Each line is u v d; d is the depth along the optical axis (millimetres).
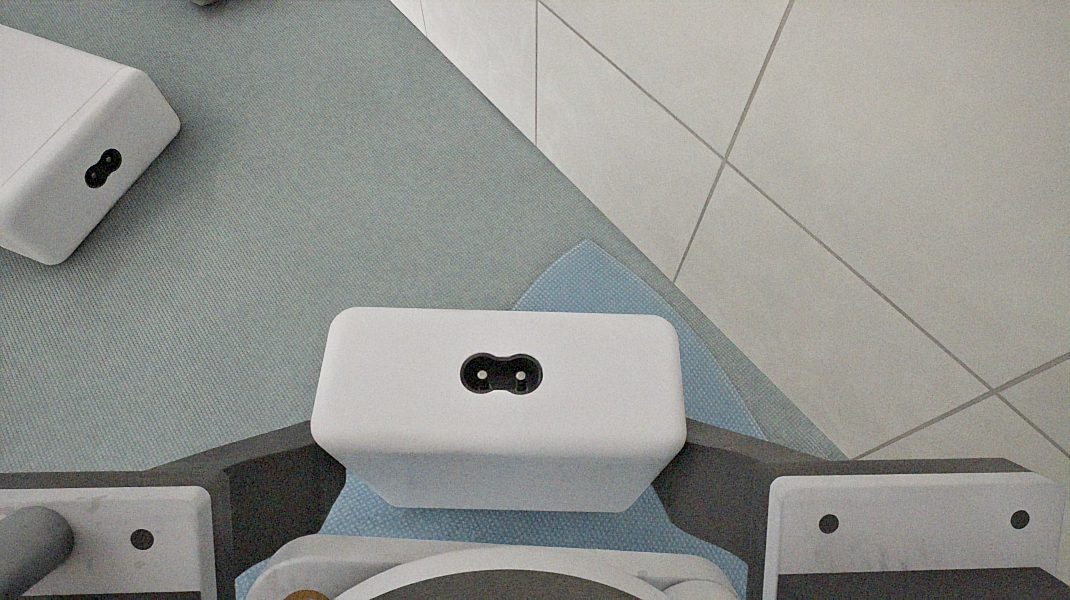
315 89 282
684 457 139
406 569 58
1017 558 89
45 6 305
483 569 56
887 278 340
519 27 509
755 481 95
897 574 87
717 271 474
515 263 241
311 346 223
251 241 243
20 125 225
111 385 215
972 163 266
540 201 255
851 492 86
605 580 57
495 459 132
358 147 266
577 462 133
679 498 141
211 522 84
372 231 246
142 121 247
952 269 304
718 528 134
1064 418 300
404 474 148
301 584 64
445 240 245
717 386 217
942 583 85
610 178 527
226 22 302
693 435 143
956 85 253
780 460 124
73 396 213
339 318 139
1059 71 221
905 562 88
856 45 279
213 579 85
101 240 243
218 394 214
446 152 266
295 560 63
